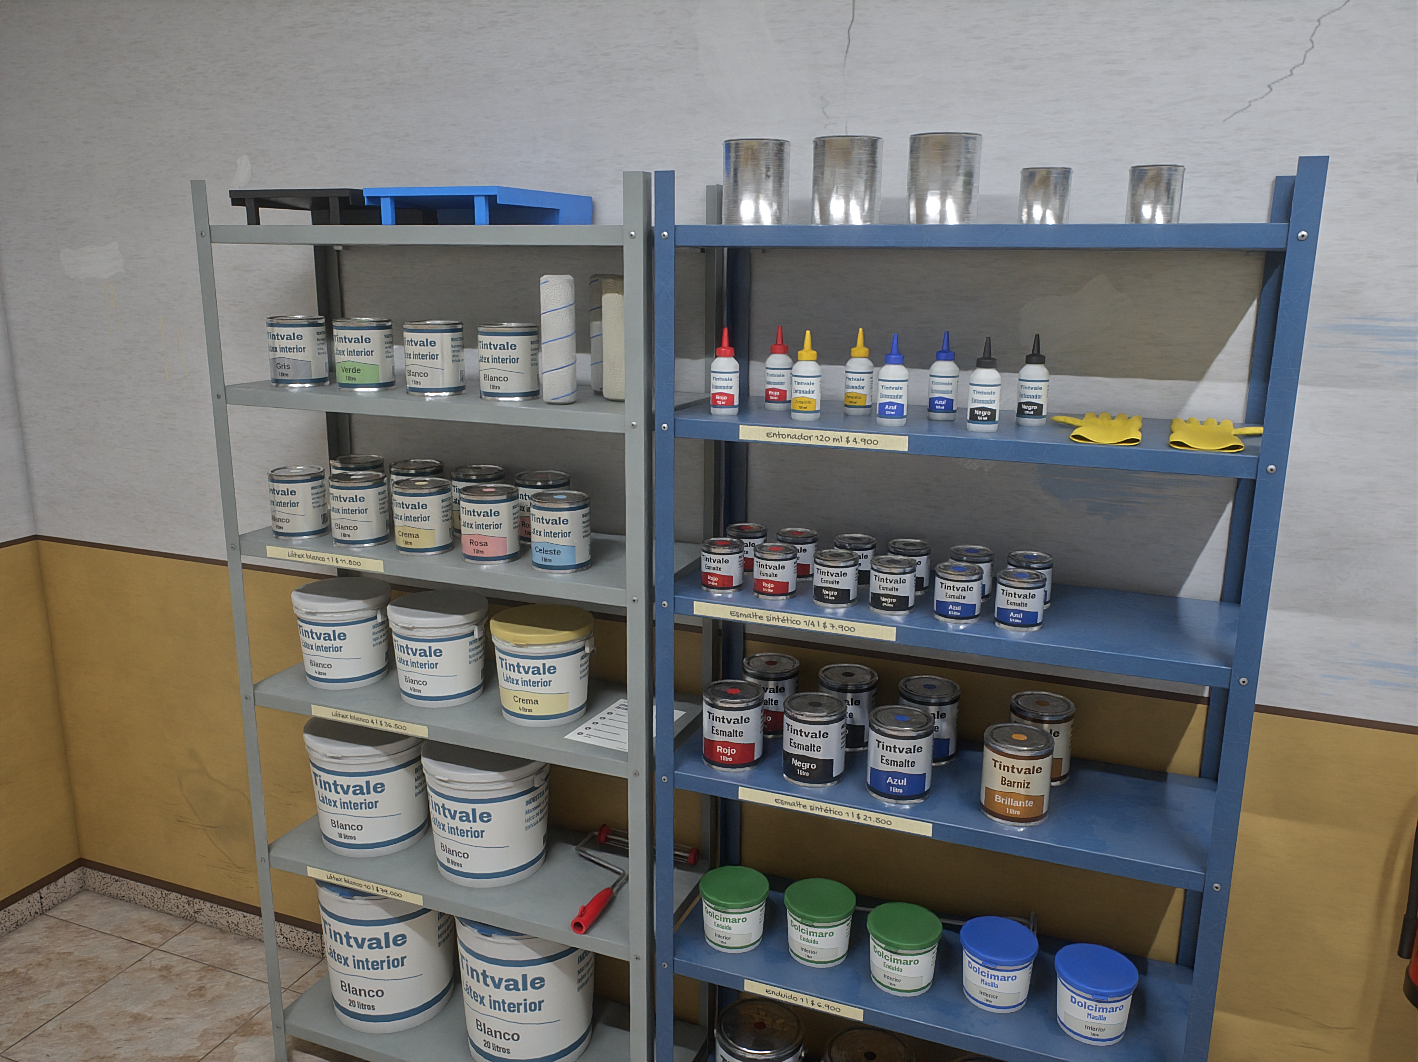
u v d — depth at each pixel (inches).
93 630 115.80
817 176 67.40
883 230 63.26
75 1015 104.85
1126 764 78.53
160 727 115.21
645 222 68.85
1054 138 71.51
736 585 74.25
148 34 96.55
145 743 116.60
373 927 92.74
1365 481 69.15
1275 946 77.41
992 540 78.64
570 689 83.55
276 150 94.20
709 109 79.51
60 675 119.30
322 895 94.05
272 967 96.05
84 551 113.72
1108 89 69.75
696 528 87.15
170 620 111.24
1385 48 64.02
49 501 114.06
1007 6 70.87
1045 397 68.26
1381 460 68.58
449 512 83.52
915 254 76.34
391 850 93.52
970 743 81.38
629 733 77.03
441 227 74.01
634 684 76.01
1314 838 74.88
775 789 74.01
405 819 93.62
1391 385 67.52
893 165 75.60
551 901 86.83
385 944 93.34
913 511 80.32
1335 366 68.40
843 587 70.90
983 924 77.08
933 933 75.89
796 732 73.86
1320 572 71.21
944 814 70.90
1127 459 61.03
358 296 94.32
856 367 71.75
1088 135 70.73
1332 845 74.55
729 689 77.55
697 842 93.49
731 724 75.60
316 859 92.56
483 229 72.86
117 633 114.54
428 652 85.43
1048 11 70.06
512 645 81.88
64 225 105.04
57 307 107.69
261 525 104.01
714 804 91.24
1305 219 55.35
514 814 87.54
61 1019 104.29
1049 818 70.54
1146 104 69.14
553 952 88.08
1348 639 71.46
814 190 67.89
